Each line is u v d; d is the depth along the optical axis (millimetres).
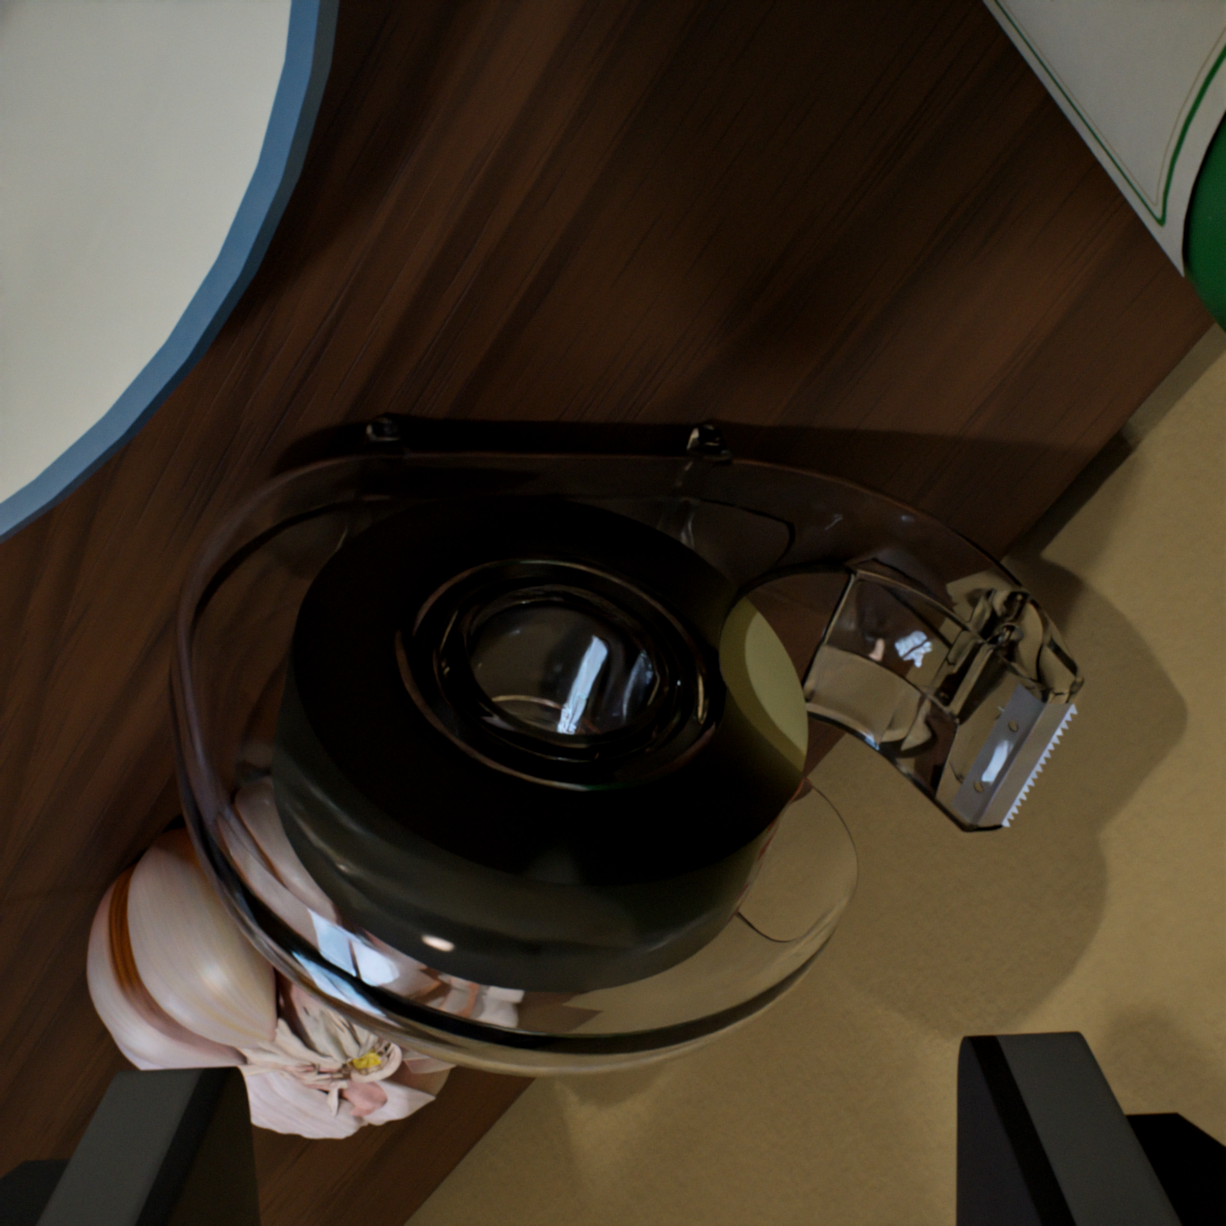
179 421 214
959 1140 117
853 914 294
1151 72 136
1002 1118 103
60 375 169
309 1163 342
